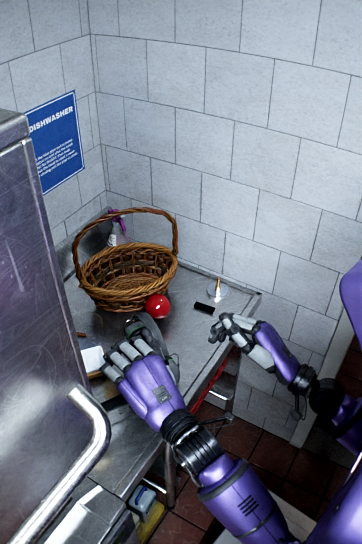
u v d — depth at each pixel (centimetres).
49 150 135.1
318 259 136.0
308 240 133.9
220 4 103.4
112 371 105.0
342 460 199.2
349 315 42.0
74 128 141.3
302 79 104.9
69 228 159.3
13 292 42.9
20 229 40.7
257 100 115.2
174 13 111.3
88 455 56.1
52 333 51.3
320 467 197.2
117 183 164.6
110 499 103.4
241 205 140.0
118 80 135.3
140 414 100.1
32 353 49.1
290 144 118.0
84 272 147.2
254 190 133.8
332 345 152.7
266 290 156.3
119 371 133.6
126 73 132.1
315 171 118.8
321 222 127.5
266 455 203.0
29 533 47.9
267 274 151.6
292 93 108.7
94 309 153.2
